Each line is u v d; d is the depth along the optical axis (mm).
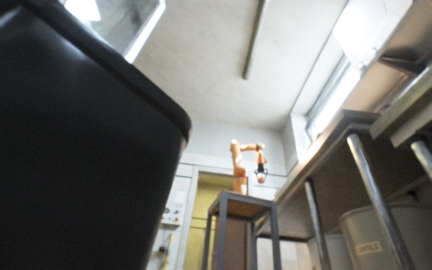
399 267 637
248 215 1698
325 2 2548
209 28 2890
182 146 298
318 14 2654
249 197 1437
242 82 3522
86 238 168
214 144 3957
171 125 278
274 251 1279
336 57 3021
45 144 165
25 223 143
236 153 1942
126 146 219
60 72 189
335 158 1202
